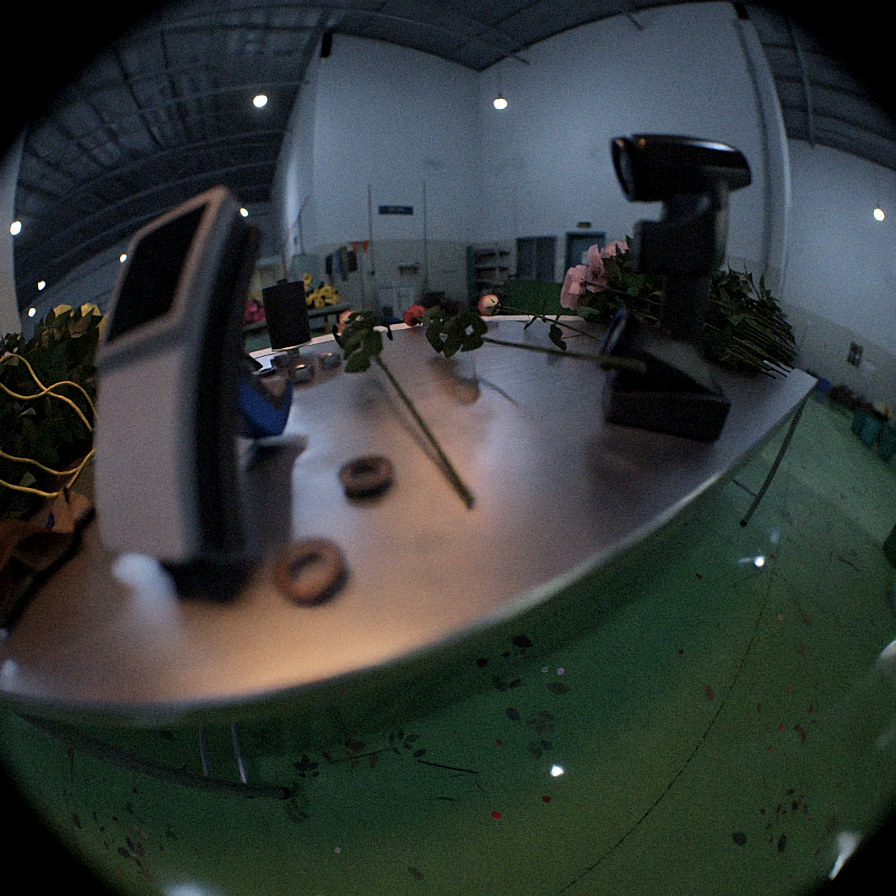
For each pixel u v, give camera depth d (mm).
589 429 238
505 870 299
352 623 106
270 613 105
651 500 164
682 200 143
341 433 234
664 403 221
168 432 88
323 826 369
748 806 248
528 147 4615
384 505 165
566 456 204
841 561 852
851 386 3768
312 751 552
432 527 151
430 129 4661
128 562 111
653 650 796
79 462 207
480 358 411
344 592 118
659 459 201
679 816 325
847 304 3091
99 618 75
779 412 311
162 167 4463
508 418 252
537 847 349
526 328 641
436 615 111
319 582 114
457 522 154
